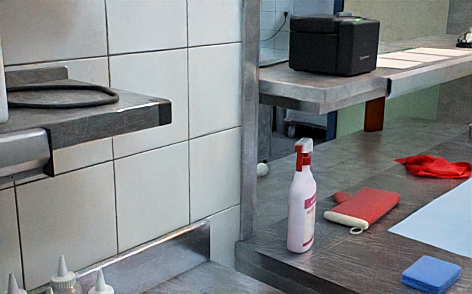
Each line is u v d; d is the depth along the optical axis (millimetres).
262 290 1233
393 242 1461
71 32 995
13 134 648
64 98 833
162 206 1238
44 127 687
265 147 4590
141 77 1128
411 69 1571
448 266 1296
